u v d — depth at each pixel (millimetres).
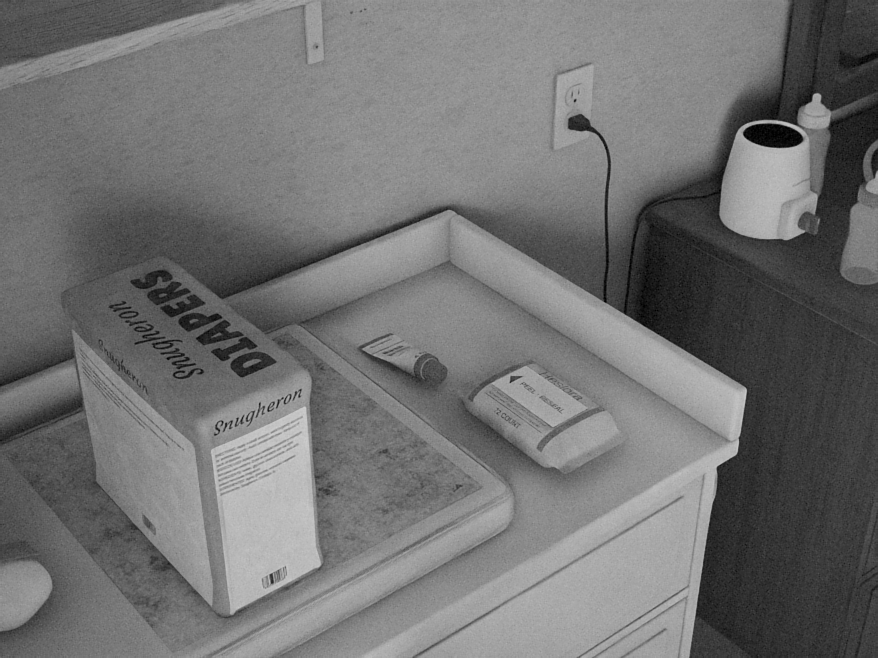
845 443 1964
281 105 1610
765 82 2196
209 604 1246
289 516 1227
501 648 1436
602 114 1979
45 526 1348
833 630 2124
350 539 1330
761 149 1951
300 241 1722
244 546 1208
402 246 1783
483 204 1905
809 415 2001
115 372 1224
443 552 1354
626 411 1579
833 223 2057
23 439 1461
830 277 1931
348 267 1738
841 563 2058
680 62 2039
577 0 1843
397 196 1794
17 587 1219
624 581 1538
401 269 1801
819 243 2008
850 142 2280
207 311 1242
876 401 1889
